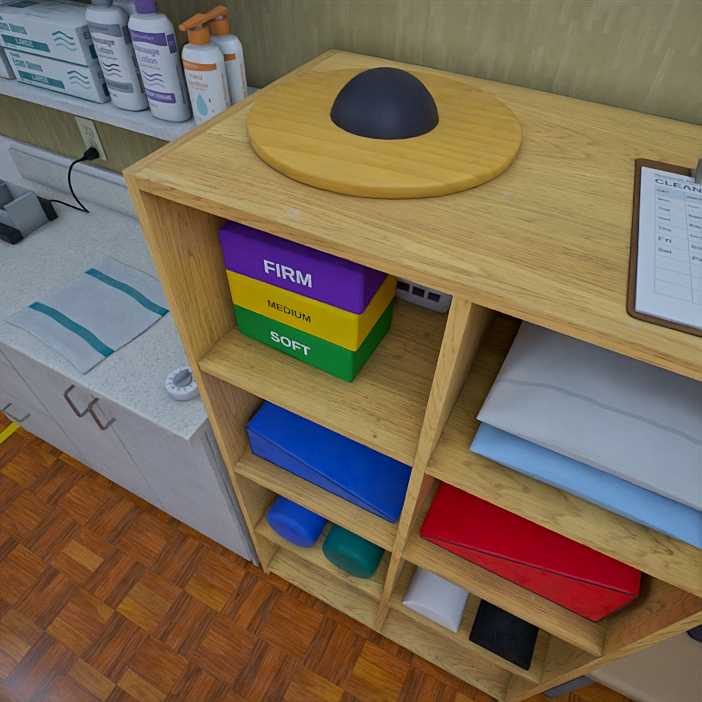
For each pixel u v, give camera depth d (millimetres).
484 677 1399
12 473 1868
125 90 873
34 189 1567
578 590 833
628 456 550
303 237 499
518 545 885
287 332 780
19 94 979
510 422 597
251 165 577
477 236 493
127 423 1181
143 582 1621
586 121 688
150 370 1080
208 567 1660
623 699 1432
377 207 523
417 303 913
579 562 826
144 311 1198
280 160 552
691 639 1154
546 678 1090
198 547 1704
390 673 1467
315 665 1477
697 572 605
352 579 1270
